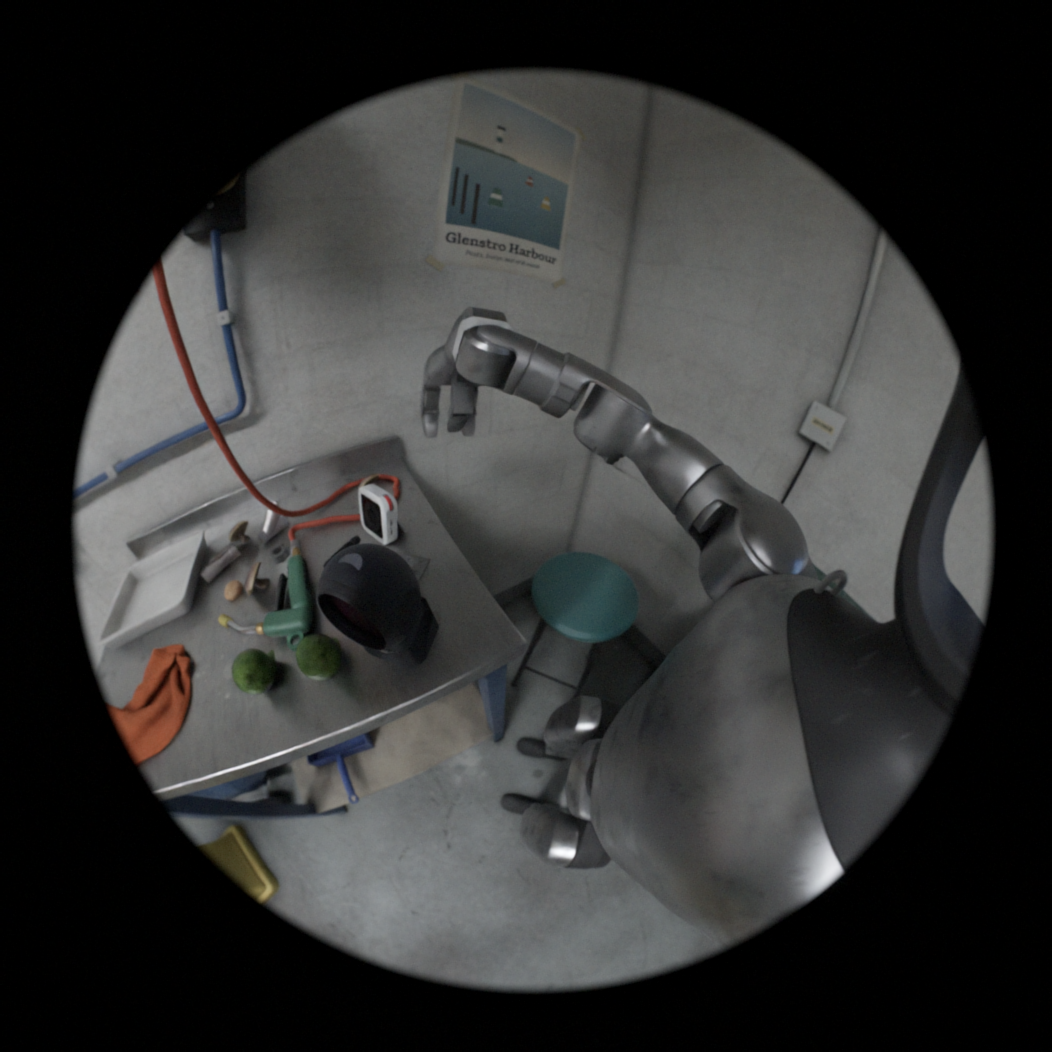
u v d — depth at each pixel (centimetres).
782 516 15.1
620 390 22.5
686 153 26.6
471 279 46.4
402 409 57.7
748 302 42.7
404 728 71.0
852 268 18.8
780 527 14.5
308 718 20.0
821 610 9.3
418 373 54.7
